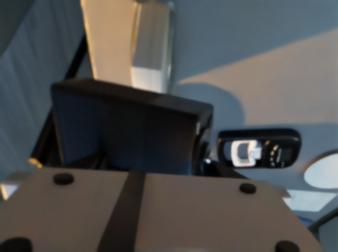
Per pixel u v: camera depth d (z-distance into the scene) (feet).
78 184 0.289
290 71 1.602
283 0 1.245
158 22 1.193
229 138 2.059
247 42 1.437
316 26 1.356
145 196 0.287
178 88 1.716
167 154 0.529
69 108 0.515
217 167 0.555
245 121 1.992
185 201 0.290
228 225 0.261
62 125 0.538
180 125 0.492
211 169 0.569
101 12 1.284
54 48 3.941
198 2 1.253
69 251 0.198
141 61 1.117
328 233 9.798
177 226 0.247
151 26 1.179
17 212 0.230
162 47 1.157
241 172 2.628
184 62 1.546
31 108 5.026
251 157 2.249
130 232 0.167
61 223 0.226
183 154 0.522
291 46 1.457
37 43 3.858
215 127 2.050
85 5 1.252
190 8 1.277
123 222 0.180
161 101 0.513
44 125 2.044
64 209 0.244
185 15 1.307
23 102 4.885
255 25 1.354
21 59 4.085
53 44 3.883
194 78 1.648
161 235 0.231
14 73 4.311
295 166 2.531
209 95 1.769
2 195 8.263
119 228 0.170
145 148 0.531
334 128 2.055
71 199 0.261
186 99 0.553
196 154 0.499
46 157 2.000
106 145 0.544
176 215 0.263
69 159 0.580
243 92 1.747
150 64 1.121
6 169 6.930
